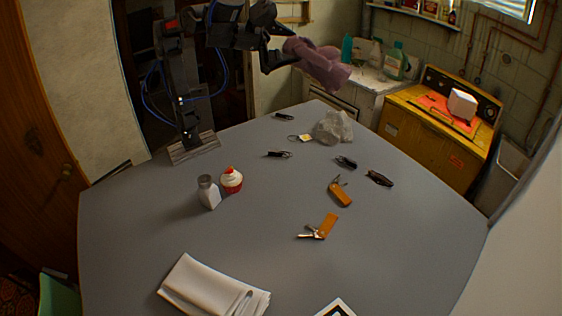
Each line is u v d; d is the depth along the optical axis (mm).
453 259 446
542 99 685
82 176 743
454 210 576
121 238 498
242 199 638
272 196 648
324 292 430
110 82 897
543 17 445
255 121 958
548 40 493
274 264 487
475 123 982
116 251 463
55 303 369
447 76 1201
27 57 341
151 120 2761
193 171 722
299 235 540
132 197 619
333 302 409
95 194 611
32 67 376
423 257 470
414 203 614
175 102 651
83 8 562
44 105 482
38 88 433
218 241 529
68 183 695
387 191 657
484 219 528
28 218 547
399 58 1292
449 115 1020
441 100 1177
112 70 876
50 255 696
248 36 390
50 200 637
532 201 269
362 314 379
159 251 488
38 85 428
